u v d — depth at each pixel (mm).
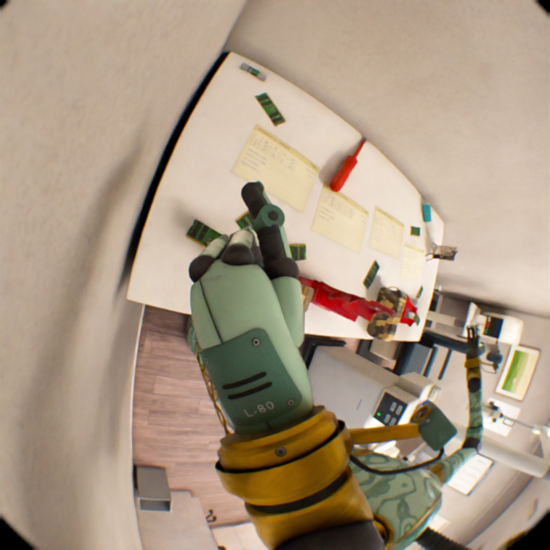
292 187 374
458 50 136
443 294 2653
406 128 363
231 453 65
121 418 484
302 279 380
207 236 316
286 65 308
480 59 124
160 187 278
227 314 83
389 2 120
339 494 53
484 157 305
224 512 1479
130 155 145
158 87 125
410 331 634
